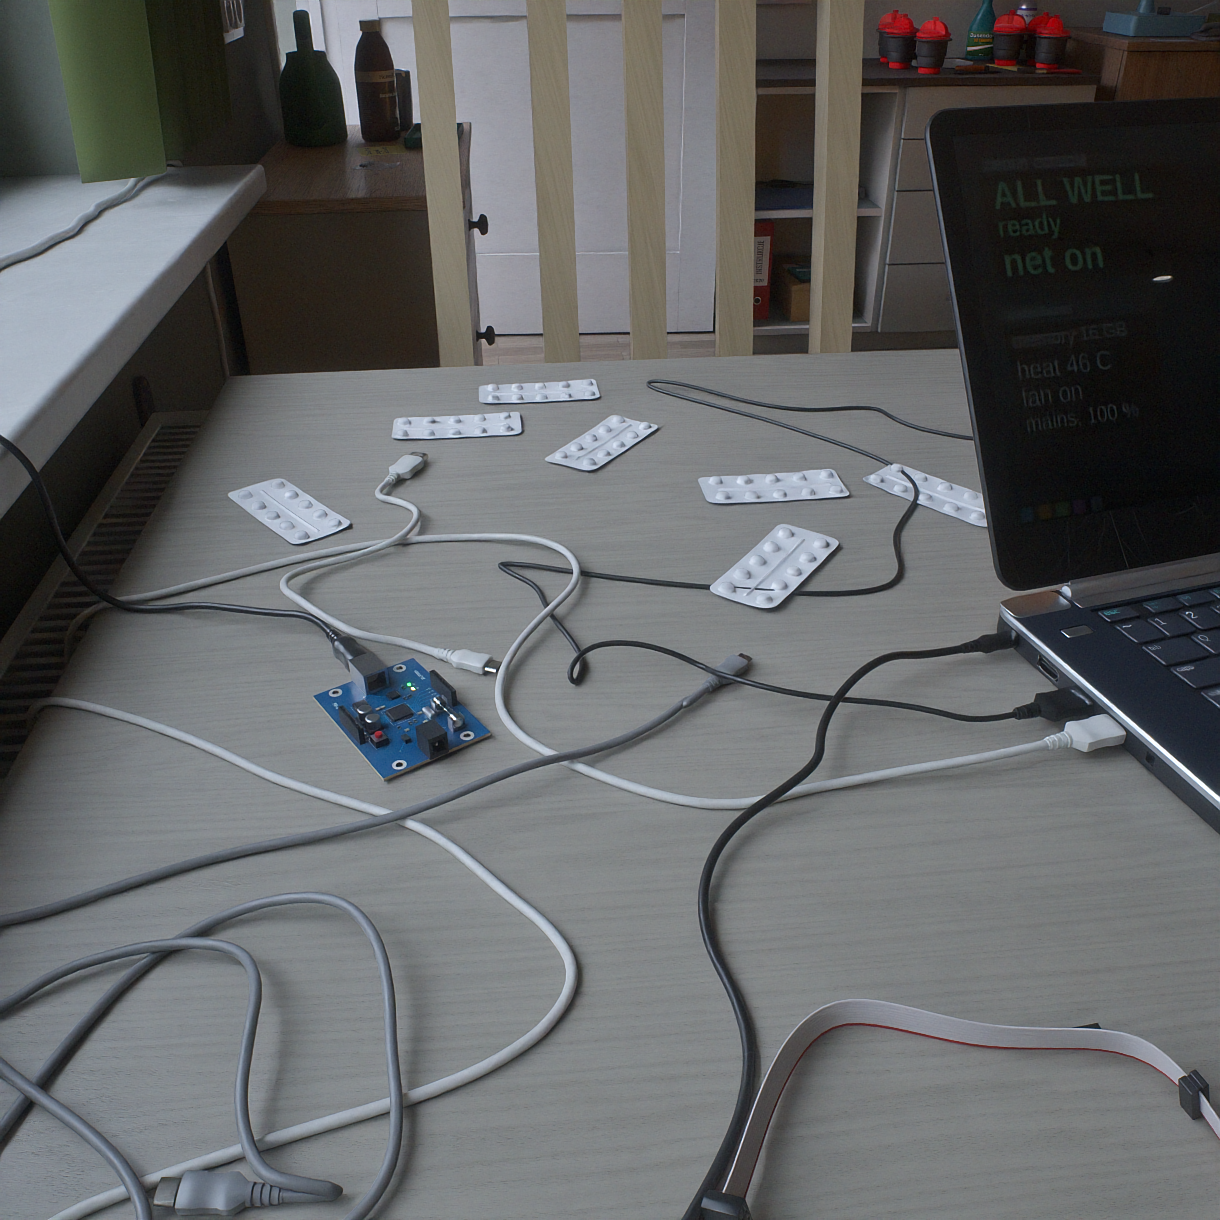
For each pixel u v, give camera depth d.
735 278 1.142
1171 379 0.570
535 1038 0.355
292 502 0.687
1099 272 0.560
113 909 0.406
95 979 0.379
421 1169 0.321
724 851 0.430
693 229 3.136
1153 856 0.425
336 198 1.489
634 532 0.652
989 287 0.544
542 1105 0.338
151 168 1.012
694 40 2.879
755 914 0.403
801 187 3.192
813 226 1.169
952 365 0.890
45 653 0.808
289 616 0.562
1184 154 0.575
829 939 0.392
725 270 1.138
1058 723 0.496
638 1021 0.364
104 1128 0.331
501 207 3.106
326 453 0.751
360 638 0.543
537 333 3.313
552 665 0.537
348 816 0.448
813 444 0.758
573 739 0.489
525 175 3.062
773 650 0.547
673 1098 0.340
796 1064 0.348
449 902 0.408
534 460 0.739
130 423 1.156
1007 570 0.543
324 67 1.794
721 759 0.477
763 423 0.790
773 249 3.378
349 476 0.720
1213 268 0.578
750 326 1.161
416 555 0.630
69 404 0.625
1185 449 0.571
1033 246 0.551
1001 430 0.544
